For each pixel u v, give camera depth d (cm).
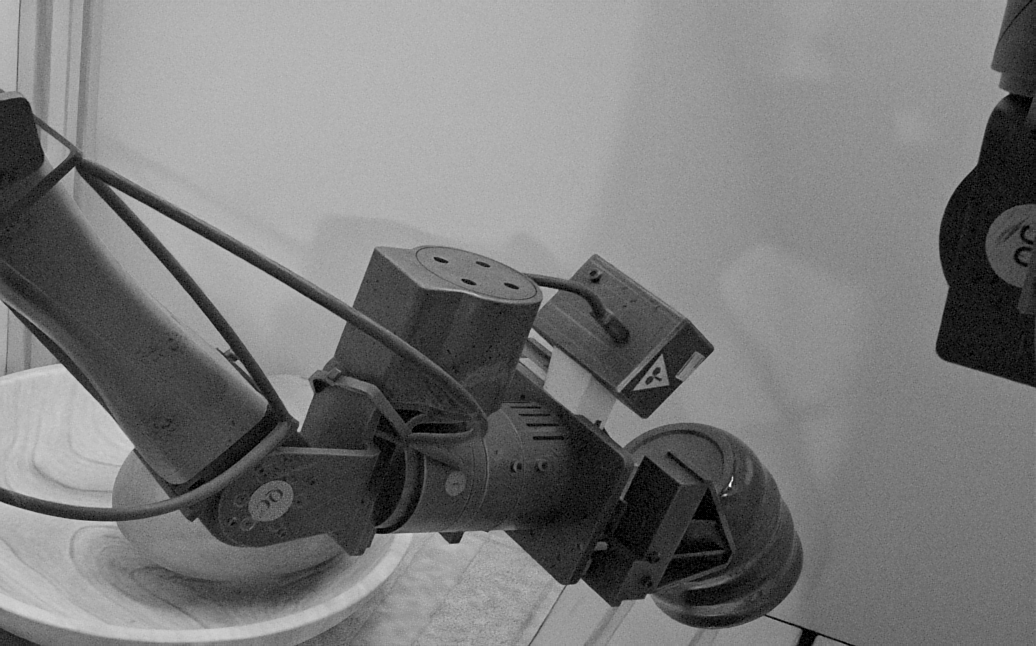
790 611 110.2
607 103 104.3
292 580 108.2
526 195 109.2
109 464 119.0
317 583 107.2
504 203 110.1
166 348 72.4
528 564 114.2
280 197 118.6
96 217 127.4
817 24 96.4
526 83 106.5
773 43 98.0
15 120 64.5
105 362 71.7
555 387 86.4
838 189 99.1
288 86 115.1
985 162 50.7
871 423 103.0
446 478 81.3
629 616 110.5
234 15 115.3
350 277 118.0
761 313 104.1
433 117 110.5
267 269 62.9
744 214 102.4
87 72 121.3
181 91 119.6
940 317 98.7
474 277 79.5
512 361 79.6
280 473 77.0
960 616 104.5
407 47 109.7
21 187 66.7
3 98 64.1
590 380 84.3
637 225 106.1
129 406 73.2
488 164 109.7
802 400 104.7
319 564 109.2
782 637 109.2
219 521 77.1
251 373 73.1
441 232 113.2
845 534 106.4
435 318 77.6
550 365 86.6
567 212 108.1
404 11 108.9
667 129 103.0
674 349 82.6
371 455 78.4
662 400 84.1
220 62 117.1
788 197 100.7
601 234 107.5
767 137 100.1
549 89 105.8
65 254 68.7
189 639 96.1
